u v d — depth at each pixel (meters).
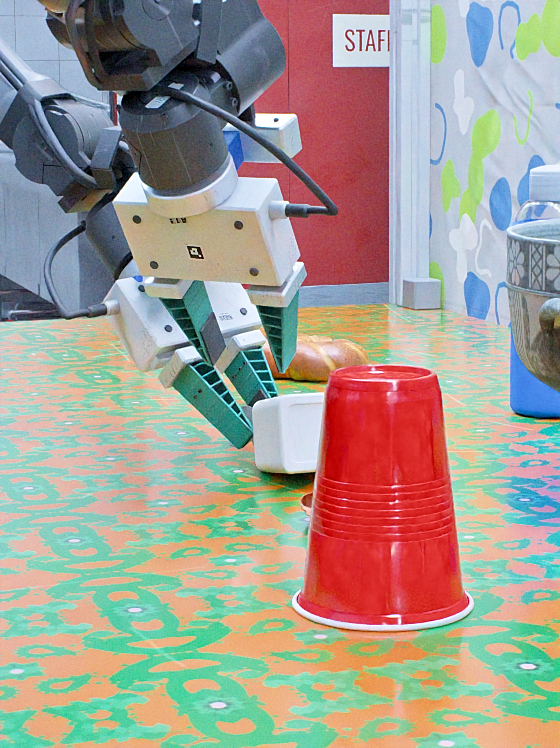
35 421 1.406
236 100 1.062
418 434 0.848
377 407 0.843
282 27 2.474
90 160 1.279
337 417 0.854
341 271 2.565
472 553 0.989
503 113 1.940
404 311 2.109
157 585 0.929
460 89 2.045
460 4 2.031
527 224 1.148
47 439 1.331
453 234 2.089
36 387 1.573
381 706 0.741
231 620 0.865
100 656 0.811
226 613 0.877
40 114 1.270
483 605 0.887
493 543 1.010
